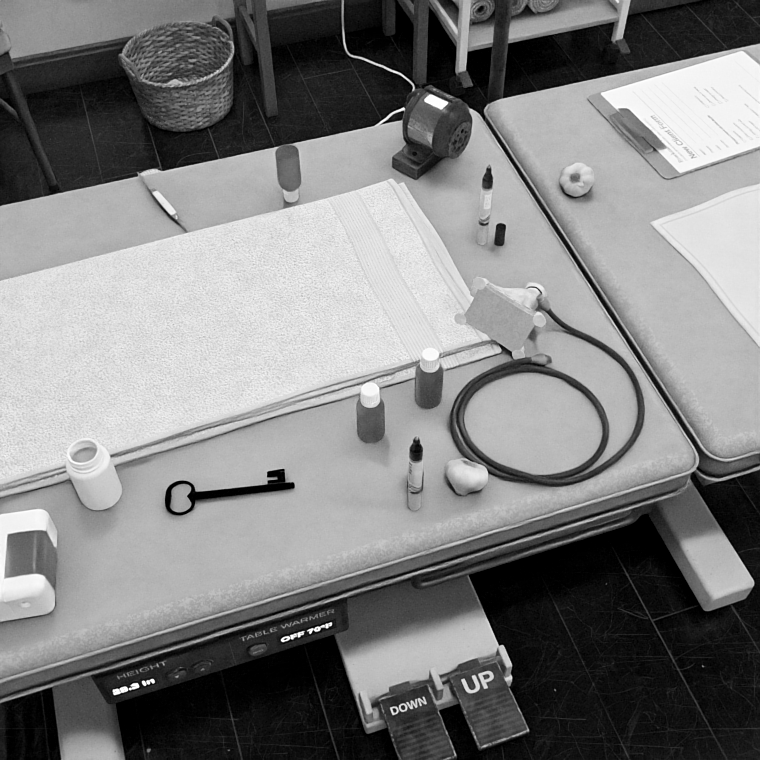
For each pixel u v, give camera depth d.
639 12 3.025
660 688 1.726
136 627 1.044
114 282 1.318
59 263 1.369
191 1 2.771
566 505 1.141
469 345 1.245
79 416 1.181
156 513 1.120
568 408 1.207
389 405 1.212
